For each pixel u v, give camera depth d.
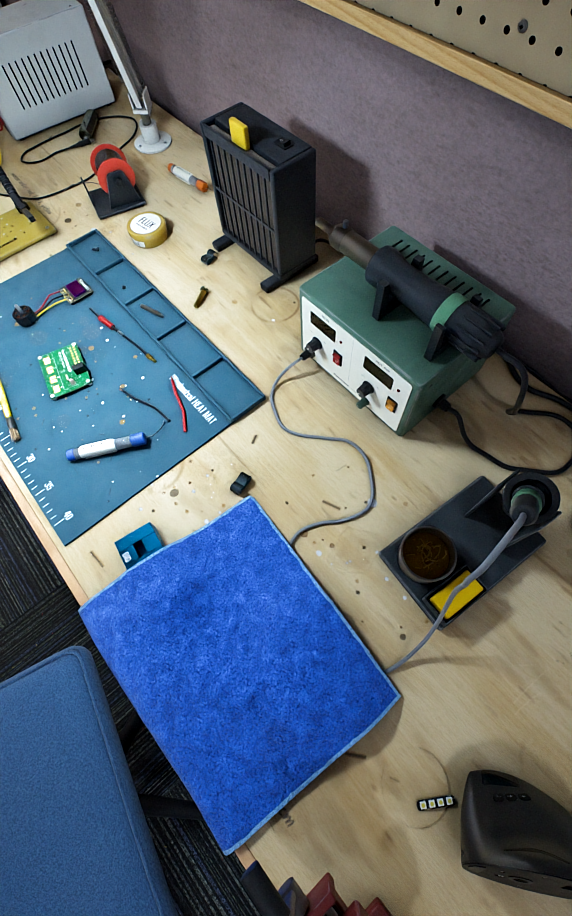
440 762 0.388
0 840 0.599
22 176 0.782
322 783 0.384
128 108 0.871
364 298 0.477
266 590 0.449
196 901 0.903
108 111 0.868
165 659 0.420
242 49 0.622
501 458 0.517
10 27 0.709
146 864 0.589
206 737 0.395
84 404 0.561
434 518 0.475
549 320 0.515
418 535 0.450
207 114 0.787
